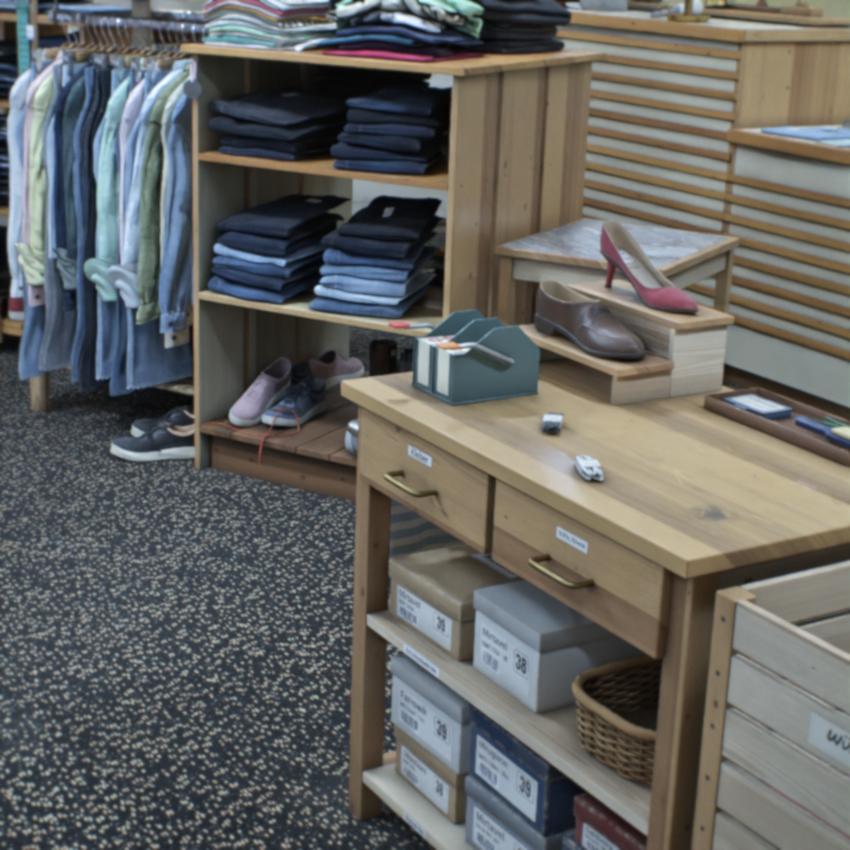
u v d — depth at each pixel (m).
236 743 3.112
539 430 2.431
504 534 2.305
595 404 2.577
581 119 4.614
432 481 2.461
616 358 2.611
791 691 1.871
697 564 1.956
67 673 3.373
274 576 3.917
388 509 2.705
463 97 3.979
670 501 2.145
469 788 2.583
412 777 2.775
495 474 2.290
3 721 3.162
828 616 2.080
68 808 2.863
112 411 5.177
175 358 4.855
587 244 4.238
